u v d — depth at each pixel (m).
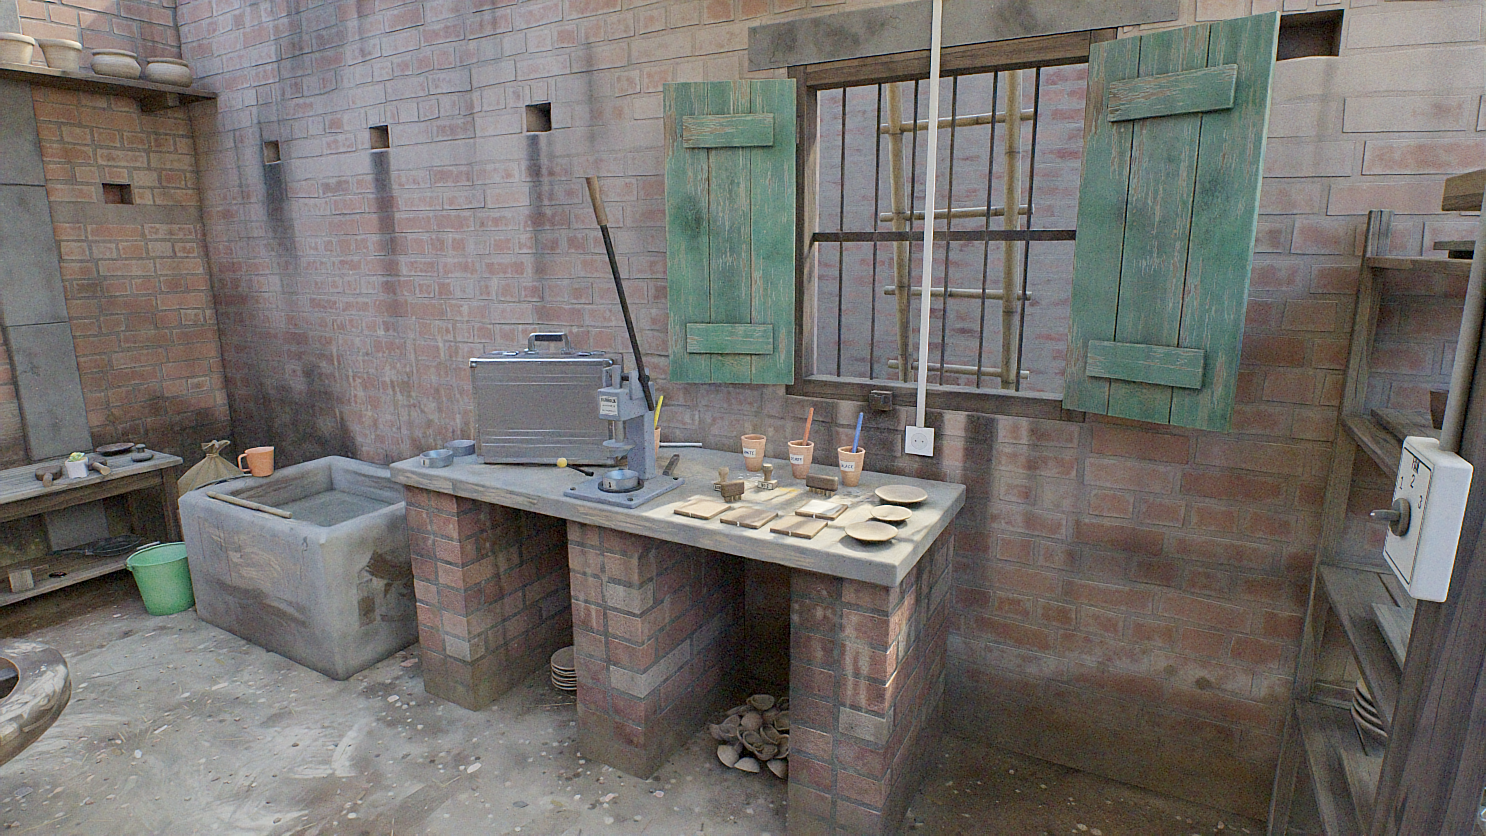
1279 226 1.775
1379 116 1.647
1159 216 1.785
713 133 2.272
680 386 2.692
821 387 2.430
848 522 1.936
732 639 2.621
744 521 1.913
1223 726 2.038
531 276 2.933
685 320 2.424
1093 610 2.150
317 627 2.743
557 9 2.644
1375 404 1.748
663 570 2.202
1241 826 2.017
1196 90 1.671
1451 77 1.576
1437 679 0.754
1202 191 1.709
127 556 3.238
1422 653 0.770
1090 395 1.973
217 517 2.954
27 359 3.337
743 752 2.358
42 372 3.390
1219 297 1.714
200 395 4.058
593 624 2.211
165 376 3.898
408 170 3.155
